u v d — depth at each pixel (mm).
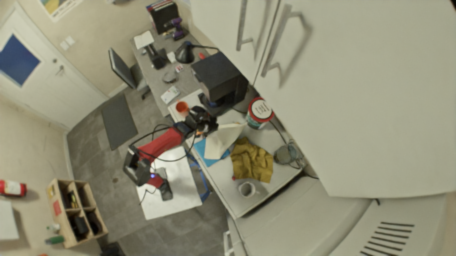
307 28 177
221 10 332
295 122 350
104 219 1545
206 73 691
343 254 222
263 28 260
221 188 852
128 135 1882
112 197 1642
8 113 655
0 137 488
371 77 128
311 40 186
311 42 189
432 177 60
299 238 367
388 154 141
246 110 992
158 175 708
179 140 581
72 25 837
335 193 312
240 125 898
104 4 912
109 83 1846
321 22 150
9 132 653
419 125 78
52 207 985
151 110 1993
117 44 1441
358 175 220
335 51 160
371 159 179
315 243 296
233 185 856
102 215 1559
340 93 192
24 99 866
